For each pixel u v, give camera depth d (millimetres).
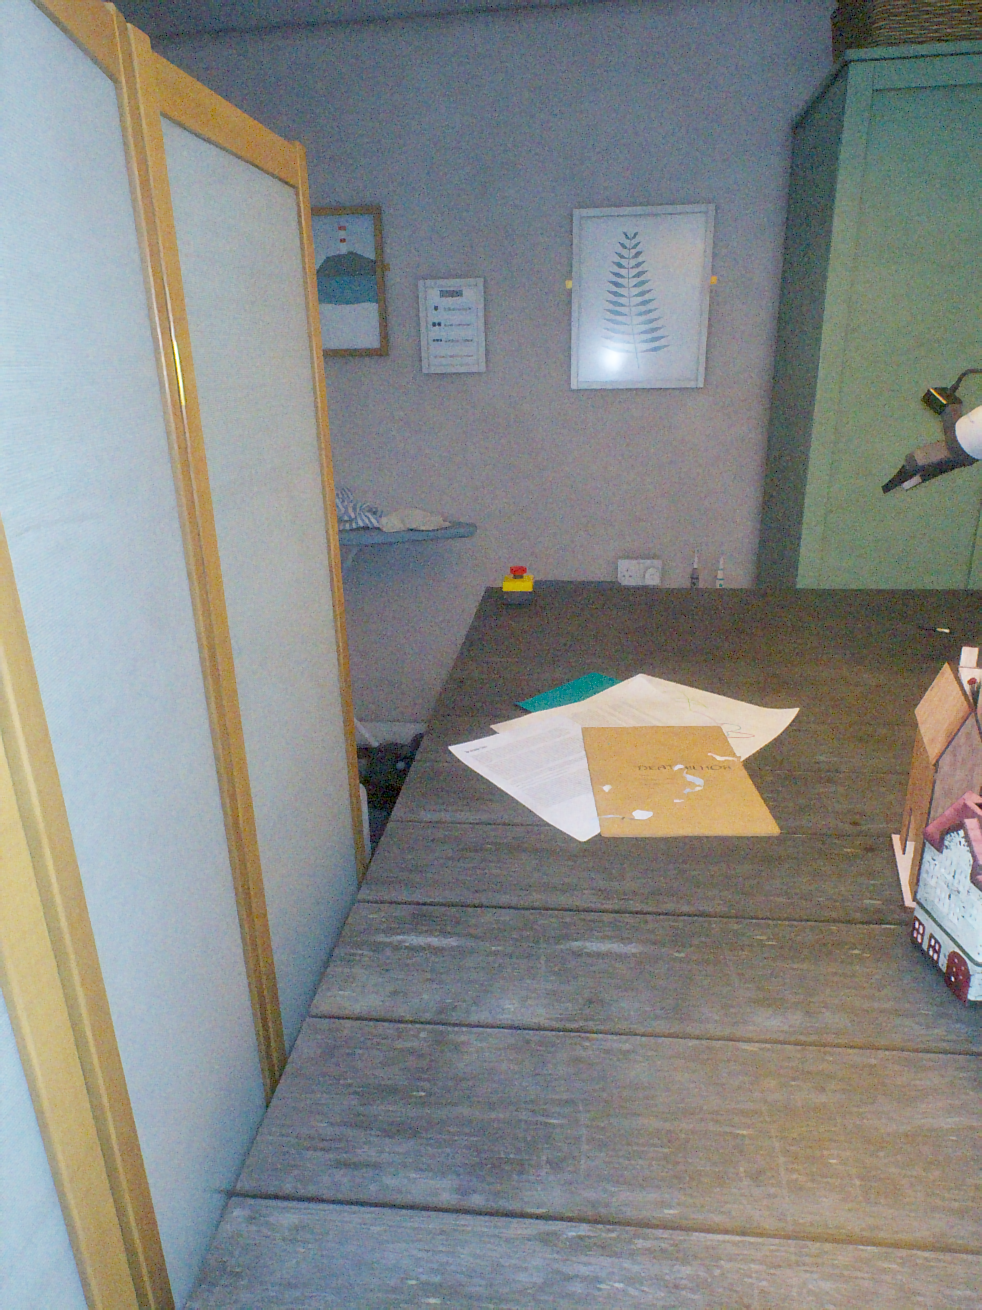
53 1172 502
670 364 2577
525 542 2831
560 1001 714
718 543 2746
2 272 486
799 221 2241
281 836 1144
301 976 1235
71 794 540
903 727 1225
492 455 2748
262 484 1055
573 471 2731
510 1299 487
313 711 1260
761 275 2469
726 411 2607
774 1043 665
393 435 2769
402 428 2758
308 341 1204
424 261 2578
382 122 2467
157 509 762
